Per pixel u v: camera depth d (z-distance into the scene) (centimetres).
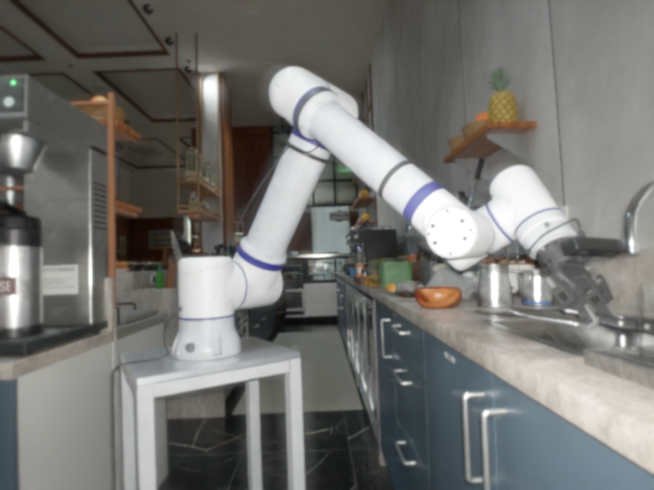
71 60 584.4
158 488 193.9
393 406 176.7
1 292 112.9
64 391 122.7
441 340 97.8
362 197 629.1
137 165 1234.9
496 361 67.1
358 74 667.1
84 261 141.1
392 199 85.8
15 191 168.6
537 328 100.7
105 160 153.4
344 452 240.6
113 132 159.6
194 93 753.7
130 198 1275.6
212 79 640.8
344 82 695.3
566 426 50.4
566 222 74.2
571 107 143.8
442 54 284.9
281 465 227.4
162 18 495.6
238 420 296.7
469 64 236.5
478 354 74.8
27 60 575.4
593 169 133.5
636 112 114.2
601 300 73.0
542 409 56.0
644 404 41.1
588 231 137.3
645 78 110.4
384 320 178.2
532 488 59.2
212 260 115.9
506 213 85.0
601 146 129.3
